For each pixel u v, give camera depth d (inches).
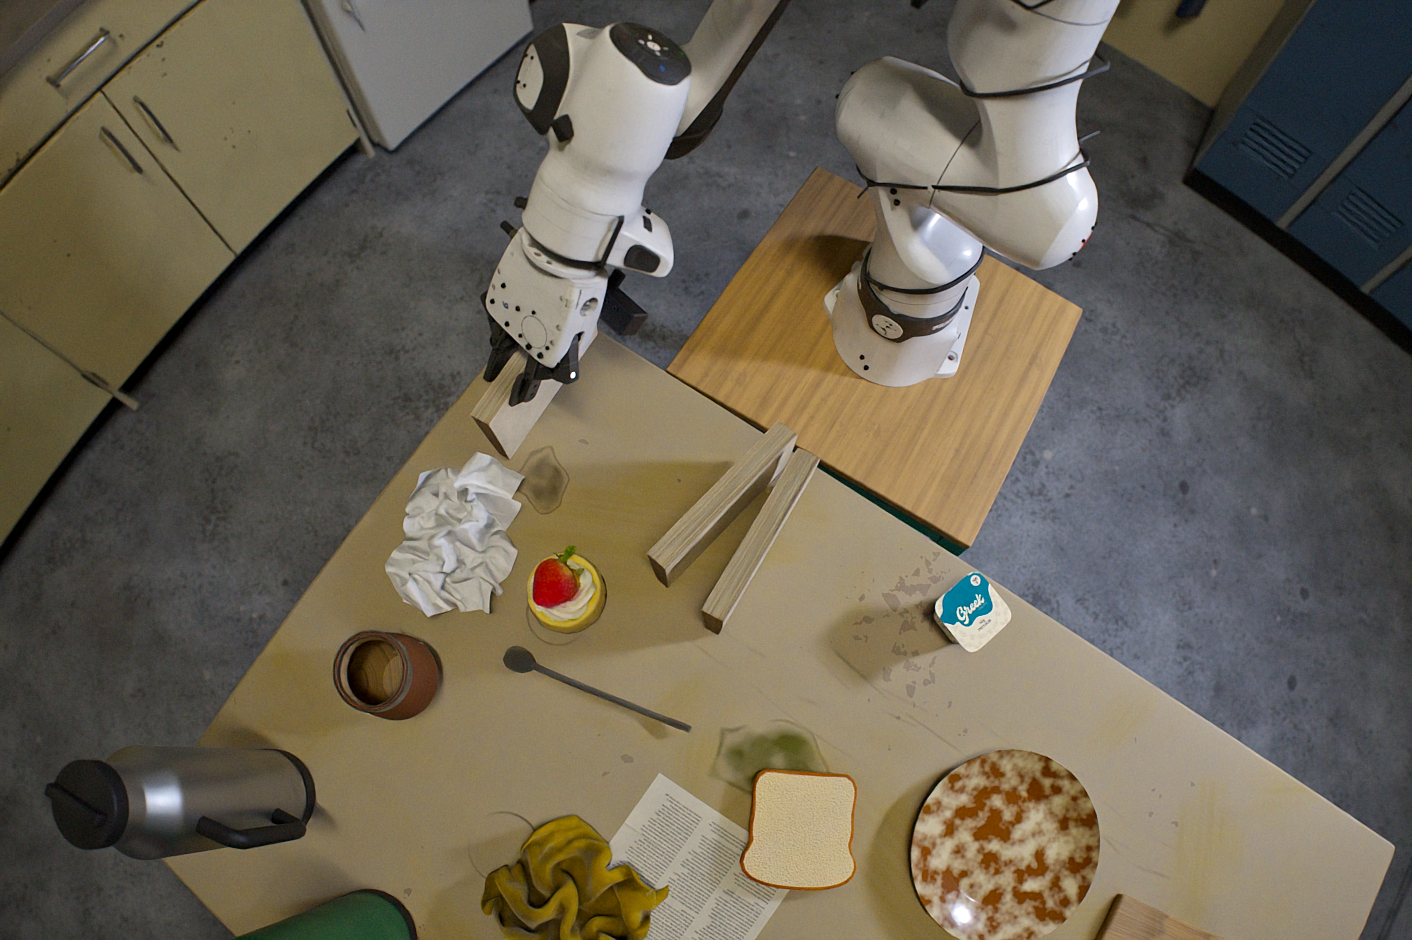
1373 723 56.83
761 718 29.71
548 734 29.28
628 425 33.68
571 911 25.73
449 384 65.95
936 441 36.68
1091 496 63.81
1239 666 58.84
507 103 77.08
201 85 51.46
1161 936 26.04
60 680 55.57
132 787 17.98
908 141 24.89
